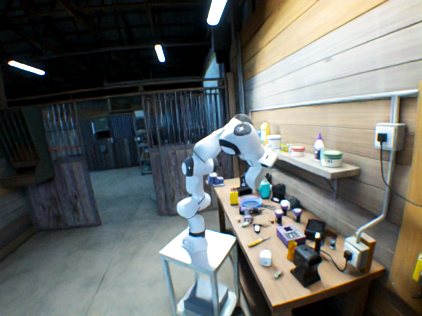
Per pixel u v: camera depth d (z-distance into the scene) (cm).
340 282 78.9
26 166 259.2
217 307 119.0
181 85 1090.9
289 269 91.0
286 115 164.1
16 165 255.4
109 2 516.9
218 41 338.0
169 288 139.2
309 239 111.2
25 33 298.1
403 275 72.1
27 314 150.1
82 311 157.3
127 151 754.8
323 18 103.8
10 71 699.8
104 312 157.3
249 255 104.3
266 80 192.8
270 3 160.0
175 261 127.3
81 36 621.3
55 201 296.9
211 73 493.6
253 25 203.4
